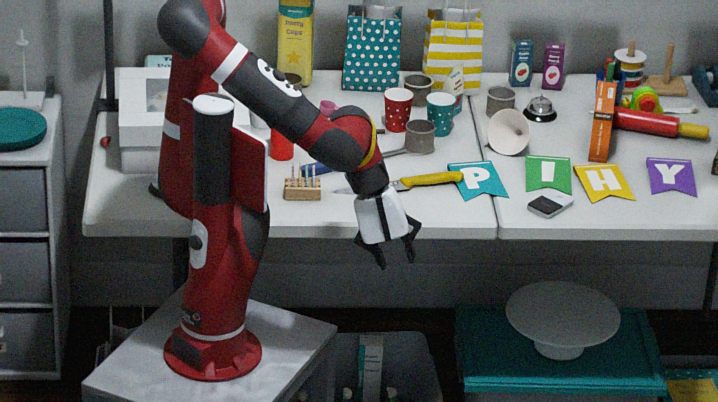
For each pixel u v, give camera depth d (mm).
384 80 4448
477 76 4453
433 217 3960
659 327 4942
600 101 4183
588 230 3968
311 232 3928
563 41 4587
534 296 4395
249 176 3531
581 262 4943
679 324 4959
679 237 3992
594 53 4610
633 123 4326
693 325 4958
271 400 3685
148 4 4466
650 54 4621
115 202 3952
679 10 4561
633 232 3978
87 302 4896
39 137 4310
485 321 4477
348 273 4897
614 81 4383
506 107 4350
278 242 4851
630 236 3983
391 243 4874
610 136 4323
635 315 4531
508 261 4927
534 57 4606
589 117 4403
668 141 4314
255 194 3539
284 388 3729
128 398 3669
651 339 4443
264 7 4489
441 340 4840
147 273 4859
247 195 3558
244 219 3646
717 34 4603
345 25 4528
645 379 4297
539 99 4376
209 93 3528
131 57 4539
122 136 4003
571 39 4586
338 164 3543
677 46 4614
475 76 4452
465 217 3966
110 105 4325
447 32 4389
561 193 4047
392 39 4391
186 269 4736
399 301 4955
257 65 3488
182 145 3660
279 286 4906
